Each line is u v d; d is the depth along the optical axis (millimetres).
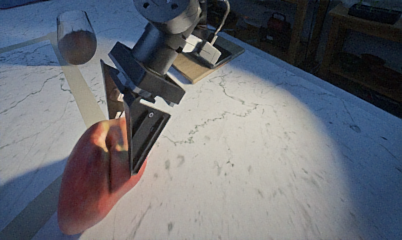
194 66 493
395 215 300
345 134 358
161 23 211
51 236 273
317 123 369
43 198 296
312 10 1705
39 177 313
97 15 792
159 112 256
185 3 204
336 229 277
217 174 297
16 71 506
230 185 288
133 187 288
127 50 284
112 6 872
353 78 1343
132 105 233
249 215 270
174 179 292
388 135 371
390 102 1378
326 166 317
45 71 501
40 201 295
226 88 443
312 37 1682
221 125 364
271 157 318
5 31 689
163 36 265
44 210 288
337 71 1395
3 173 328
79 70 502
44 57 552
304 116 380
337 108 399
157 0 209
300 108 395
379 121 388
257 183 291
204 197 278
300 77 471
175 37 268
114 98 313
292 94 426
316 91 433
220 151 324
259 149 327
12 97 437
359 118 386
